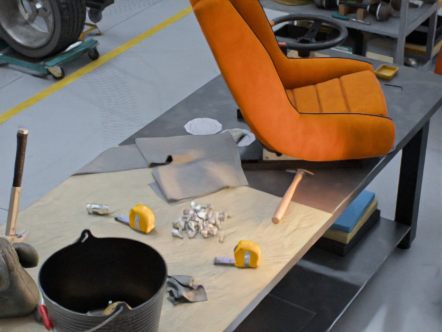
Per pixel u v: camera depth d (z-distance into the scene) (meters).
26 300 2.634
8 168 4.867
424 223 4.437
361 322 3.843
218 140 3.517
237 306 2.716
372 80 3.463
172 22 6.485
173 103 5.472
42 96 5.552
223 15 2.981
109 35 6.302
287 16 4.108
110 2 6.061
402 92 3.859
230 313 2.690
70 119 5.312
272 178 3.303
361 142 3.233
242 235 3.012
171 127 3.616
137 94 5.571
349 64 3.596
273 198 3.194
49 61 5.694
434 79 3.959
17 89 5.631
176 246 2.963
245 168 3.348
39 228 3.049
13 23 5.904
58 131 5.196
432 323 3.836
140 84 5.682
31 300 2.646
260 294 2.789
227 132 3.533
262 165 3.343
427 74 4.000
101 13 6.116
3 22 5.866
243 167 3.346
